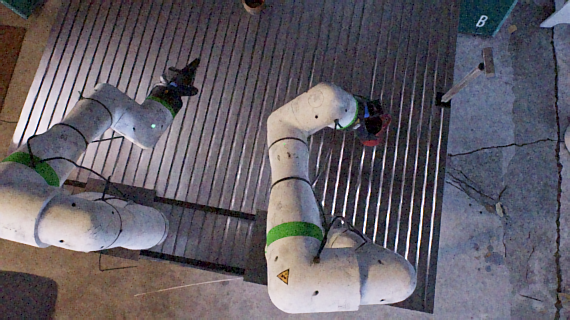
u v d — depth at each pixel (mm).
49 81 1553
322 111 986
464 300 2197
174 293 2157
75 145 972
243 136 1526
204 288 2168
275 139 1007
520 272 2246
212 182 1488
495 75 2525
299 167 953
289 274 767
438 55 1634
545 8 2656
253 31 1632
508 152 2407
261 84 1579
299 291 755
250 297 2164
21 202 774
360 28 1660
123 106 1139
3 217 767
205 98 1557
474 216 2309
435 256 1443
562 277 2244
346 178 1501
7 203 771
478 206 2323
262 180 1488
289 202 867
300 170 948
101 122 1072
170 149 1505
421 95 1603
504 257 2259
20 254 2178
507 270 2243
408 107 1576
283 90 1576
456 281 2219
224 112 1546
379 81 1598
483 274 2233
